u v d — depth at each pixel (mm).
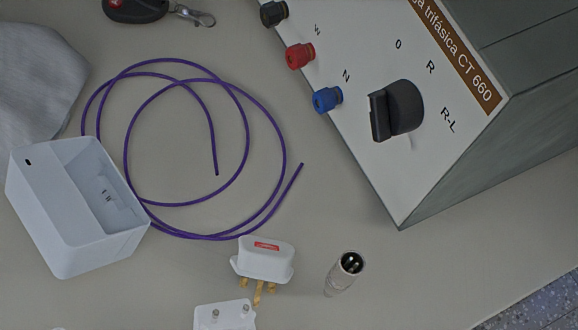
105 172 441
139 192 464
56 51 479
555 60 308
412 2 337
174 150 477
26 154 398
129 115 483
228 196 469
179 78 496
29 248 445
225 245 457
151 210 461
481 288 462
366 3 375
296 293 450
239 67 504
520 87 301
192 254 453
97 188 437
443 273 464
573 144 480
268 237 462
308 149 486
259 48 511
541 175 495
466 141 345
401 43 361
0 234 446
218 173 471
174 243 454
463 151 352
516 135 364
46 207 385
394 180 434
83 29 503
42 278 439
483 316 456
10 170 401
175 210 462
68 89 478
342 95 449
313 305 449
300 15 456
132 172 469
